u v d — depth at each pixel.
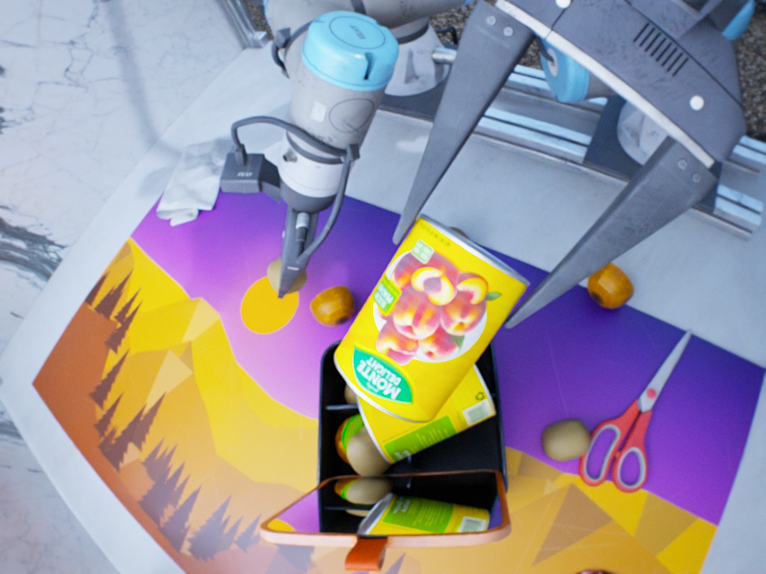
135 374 0.596
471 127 0.198
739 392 0.389
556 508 0.398
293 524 0.278
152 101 0.800
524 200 0.566
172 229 0.707
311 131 0.299
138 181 0.803
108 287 0.690
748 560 0.321
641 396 0.415
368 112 0.291
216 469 0.503
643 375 0.430
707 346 0.421
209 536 0.467
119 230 0.752
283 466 0.487
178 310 0.626
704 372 0.411
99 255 0.738
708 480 0.363
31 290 0.727
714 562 0.329
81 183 0.743
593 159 0.514
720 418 0.385
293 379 0.532
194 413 0.545
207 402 0.547
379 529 0.260
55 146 0.667
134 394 0.581
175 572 0.457
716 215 0.468
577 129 0.597
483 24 0.170
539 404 0.449
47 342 0.681
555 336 0.476
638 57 0.148
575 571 0.364
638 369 0.435
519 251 0.536
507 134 0.576
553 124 0.612
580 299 0.487
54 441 0.585
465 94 0.190
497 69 0.178
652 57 0.145
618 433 0.403
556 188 0.562
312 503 0.330
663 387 0.419
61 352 0.657
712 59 0.134
